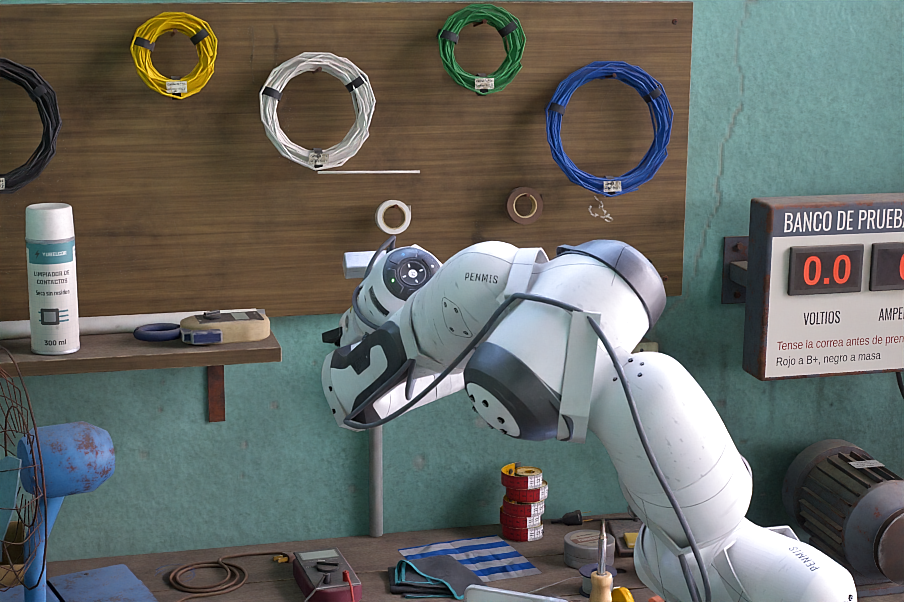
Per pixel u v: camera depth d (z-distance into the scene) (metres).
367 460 2.432
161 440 2.343
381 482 2.421
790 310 2.334
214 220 2.272
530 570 2.316
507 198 2.342
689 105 2.418
